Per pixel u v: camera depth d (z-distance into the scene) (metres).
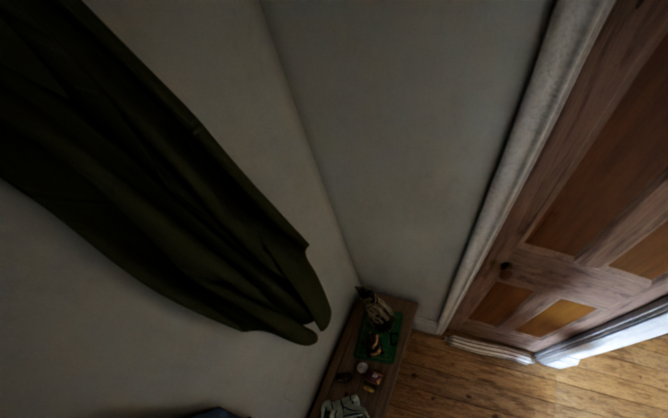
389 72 0.341
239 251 0.376
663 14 0.217
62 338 0.193
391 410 1.376
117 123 0.155
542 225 0.607
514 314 1.113
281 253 0.435
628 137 0.349
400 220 0.683
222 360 0.450
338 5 0.264
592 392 1.398
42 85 0.129
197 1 0.213
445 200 0.569
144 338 0.289
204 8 0.220
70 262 0.187
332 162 0.549
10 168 0.142
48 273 0.173
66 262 0.184
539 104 0.314
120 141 0.173
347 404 0.925
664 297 0.660
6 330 0.159
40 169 0.152
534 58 0.270
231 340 0.462
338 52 0.325
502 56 0.280
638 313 0.760
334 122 0.449
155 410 0.323
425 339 1.560
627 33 0.234
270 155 0.419
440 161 0.475
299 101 0.419
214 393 0.446
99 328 0.228
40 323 0.175
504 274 0.767
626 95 0.296
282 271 0.443
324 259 0.762
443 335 1.571
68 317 0.195
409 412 1.371
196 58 0.233
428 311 1.275
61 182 0.163
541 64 0.263
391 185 0.572
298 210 0.559
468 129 0.397
